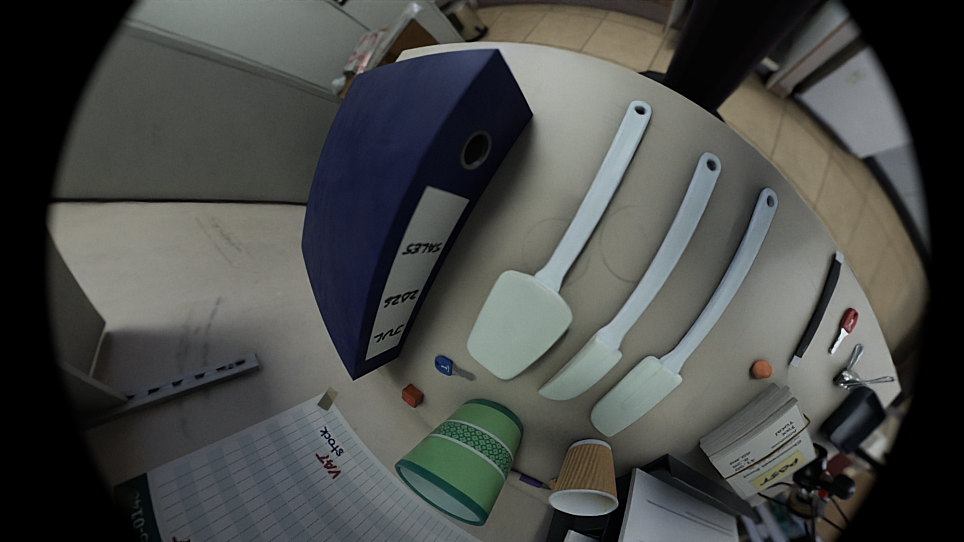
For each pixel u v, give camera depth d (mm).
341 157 155
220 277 174
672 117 83
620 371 125
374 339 164
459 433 131
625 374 123
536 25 775
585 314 136
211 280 155
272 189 402
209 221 203
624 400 116
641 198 108
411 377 235
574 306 139
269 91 215
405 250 130
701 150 78
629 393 115
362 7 355
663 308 108
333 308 174
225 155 210
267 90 209
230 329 146
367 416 213
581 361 127
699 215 83
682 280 100
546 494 167
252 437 83
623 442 122
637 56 571
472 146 157
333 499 90
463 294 180
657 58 516
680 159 88
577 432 144
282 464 86
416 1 473
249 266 243
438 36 757
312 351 238
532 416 164
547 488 158
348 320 152
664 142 92
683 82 318
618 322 117
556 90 120
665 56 485
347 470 130
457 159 112
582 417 141
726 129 62
